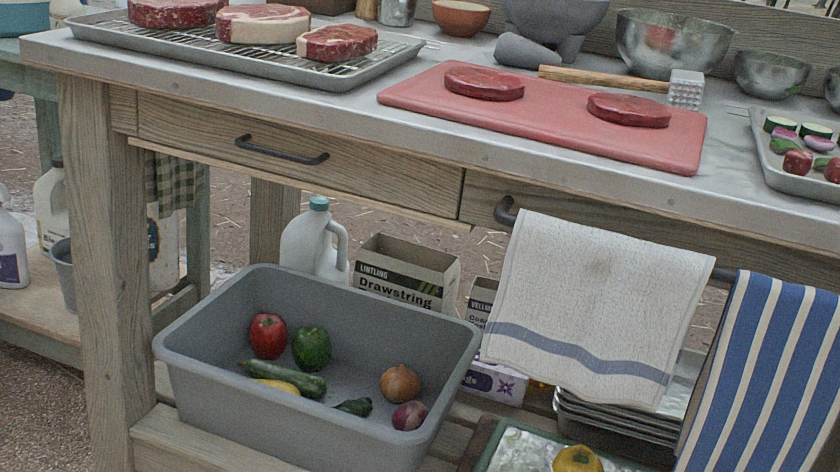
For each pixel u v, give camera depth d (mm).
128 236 1206
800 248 779
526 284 878
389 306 1522
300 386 1452
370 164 968
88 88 1071
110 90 1073
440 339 1504
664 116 939
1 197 1700
